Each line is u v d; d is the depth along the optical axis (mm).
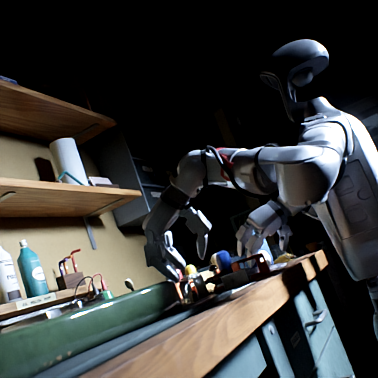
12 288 1003
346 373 1118
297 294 993
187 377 368
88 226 1504
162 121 2534
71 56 1885
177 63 3135
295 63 838
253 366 640
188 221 692
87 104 1486
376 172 738
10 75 1464
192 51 3401
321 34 3770
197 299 767
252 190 607
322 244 4234
